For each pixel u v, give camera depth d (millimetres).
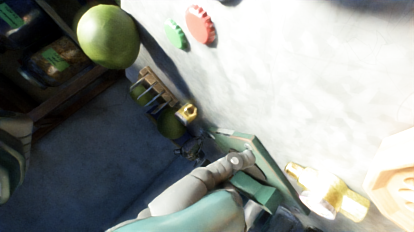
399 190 96
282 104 138
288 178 245
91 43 190
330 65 89
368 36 69
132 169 1204
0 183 153
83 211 1084
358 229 205
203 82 211
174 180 1080
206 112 287
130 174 1200
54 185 1012
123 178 1181
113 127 1138
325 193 148
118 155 1160
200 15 123
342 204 147
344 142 120
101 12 188
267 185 294
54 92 992
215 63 162
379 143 101
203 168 136
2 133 198
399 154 76
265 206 256
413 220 102
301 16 82
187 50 181
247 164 159
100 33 187
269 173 249
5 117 225
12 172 164
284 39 96
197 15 124
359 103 92
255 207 299
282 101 135
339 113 106
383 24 64
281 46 101
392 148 83
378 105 86
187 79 240
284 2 82
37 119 668
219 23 122
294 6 81
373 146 106
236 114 211
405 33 61
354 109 97
